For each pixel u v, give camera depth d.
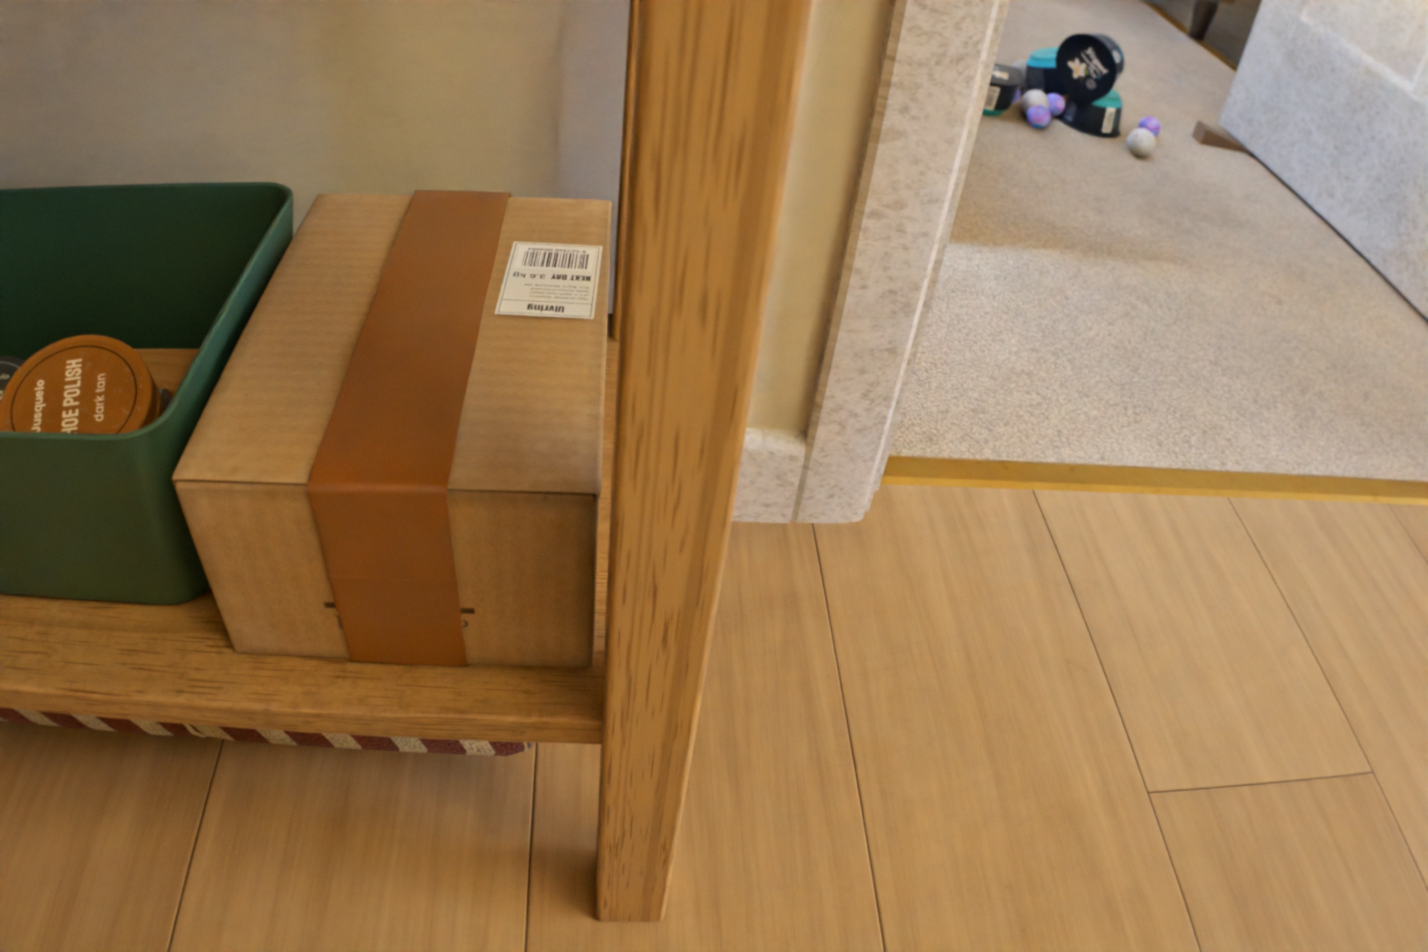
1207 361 0.979
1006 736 0.620
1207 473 0.835
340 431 0.347
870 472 0.720
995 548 0.746
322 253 0.437
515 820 0.550
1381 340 1.070
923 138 0.539
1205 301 1.076
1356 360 1.025
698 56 0.203
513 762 0.578
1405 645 0.703
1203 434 0.882
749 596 0.690
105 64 0.490
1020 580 0.723
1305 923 0.526
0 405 0.384
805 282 0.620
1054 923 0.525
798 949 0.507
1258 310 1.079
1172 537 0.773
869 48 0.515
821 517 0.746
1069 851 0.560
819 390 0.665
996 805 0.582
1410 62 1.106
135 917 0.476
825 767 0.594
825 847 0.554
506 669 0.401
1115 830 0.572
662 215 0.229
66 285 0.486
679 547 0.307
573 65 0.516
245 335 0.388
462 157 0.550
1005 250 1.105
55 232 0.467
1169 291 1.082
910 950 0.510
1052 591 0.718
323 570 0.357
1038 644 0.679
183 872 0.499
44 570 0.379
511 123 0.538
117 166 0.534
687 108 0.211
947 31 0.495
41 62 0.483
